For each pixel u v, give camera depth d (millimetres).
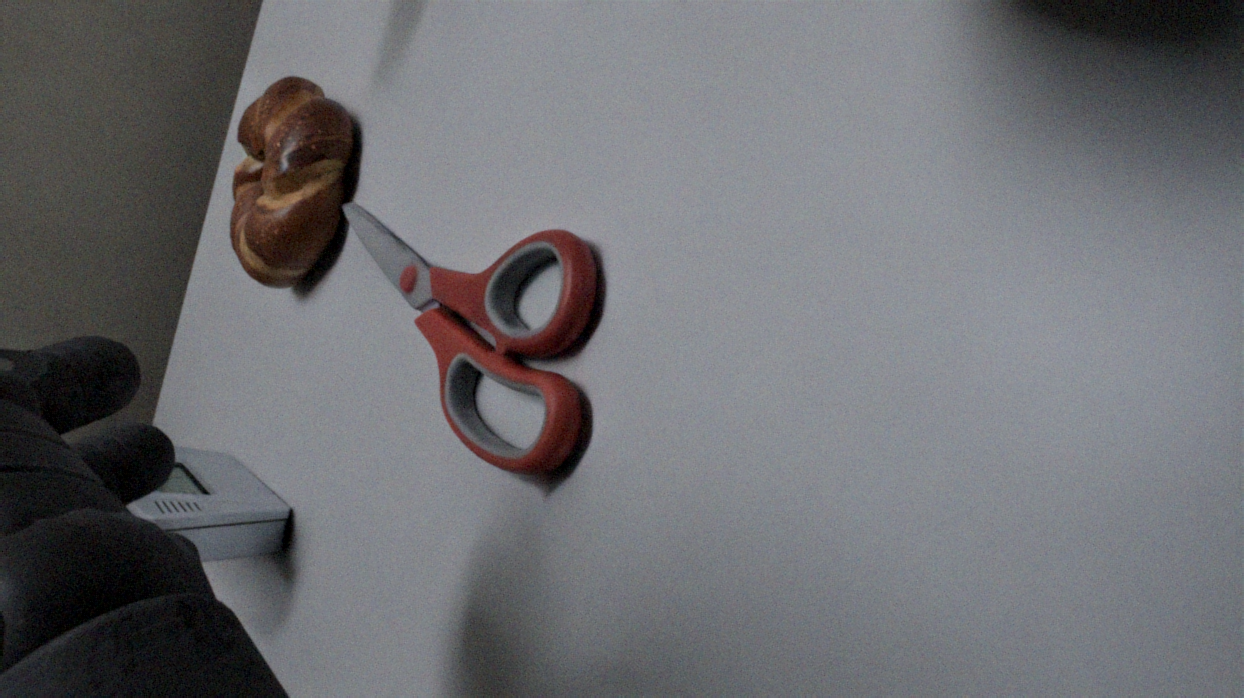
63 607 90
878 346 176
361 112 405
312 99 397
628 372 233
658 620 212
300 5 501
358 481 350
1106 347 143
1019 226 157
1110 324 143
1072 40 154
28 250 634
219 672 92
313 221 385
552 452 239
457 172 324
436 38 355
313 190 385
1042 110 157
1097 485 141
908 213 175
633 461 227
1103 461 140
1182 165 138
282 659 383
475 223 308
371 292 367
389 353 345
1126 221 143
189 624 95
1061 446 146
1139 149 143
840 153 190
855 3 193
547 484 254
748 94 214
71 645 87
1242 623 123
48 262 645
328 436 379
